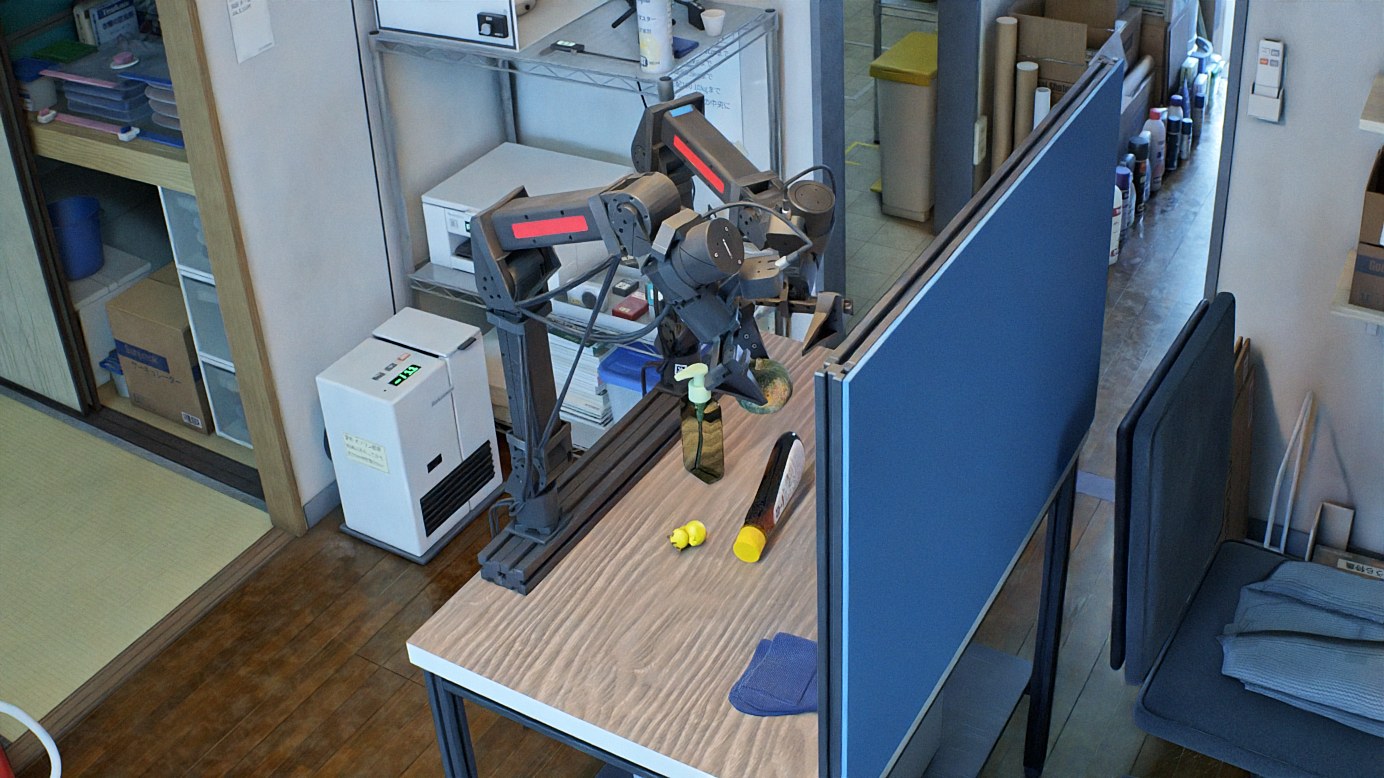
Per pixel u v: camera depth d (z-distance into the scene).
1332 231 2.682
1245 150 2.708
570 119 3.579
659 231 1.611
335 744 2.745
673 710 1.764
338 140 3.143
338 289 3.249
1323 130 2.605
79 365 3.742
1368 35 2.479
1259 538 3.064
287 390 3.173
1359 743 1.966
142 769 2.700
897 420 1.437
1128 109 4.325
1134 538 1.964
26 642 3.023
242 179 2.920
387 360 3.132
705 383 1.667
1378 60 2.489
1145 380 3.641
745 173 1.956
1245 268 2.816
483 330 3.763
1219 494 2.261
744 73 3.248
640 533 2.059
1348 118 2.568
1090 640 2.868
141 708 2.843
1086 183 1.888
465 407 3.215
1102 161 1.940
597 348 3.342
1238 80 2.644
